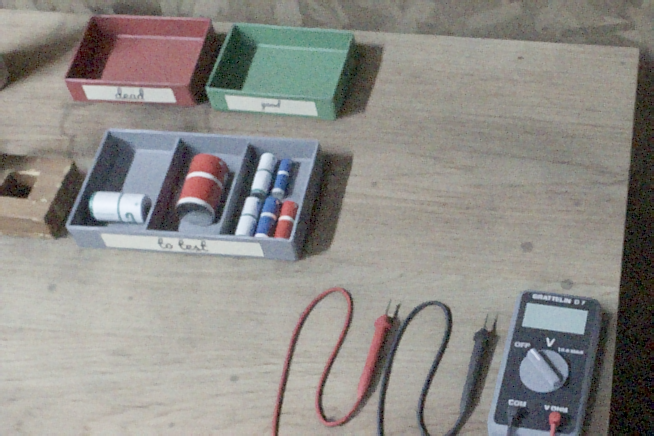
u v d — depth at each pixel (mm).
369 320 977
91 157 1091
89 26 1157
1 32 1195
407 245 1023
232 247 1005
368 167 1078
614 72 1146
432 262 1012
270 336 969
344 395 934
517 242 1023
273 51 1166
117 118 1120
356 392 936
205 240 1000
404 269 1008
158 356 959
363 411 925
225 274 1008
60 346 967
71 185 1050
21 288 1002
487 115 1115
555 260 1011
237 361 955
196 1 1206
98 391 940
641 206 1404
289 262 1014
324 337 968
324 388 939
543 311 941
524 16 1175
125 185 1064
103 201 1020
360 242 1026
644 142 1310
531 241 1024
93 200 1021
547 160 1079
